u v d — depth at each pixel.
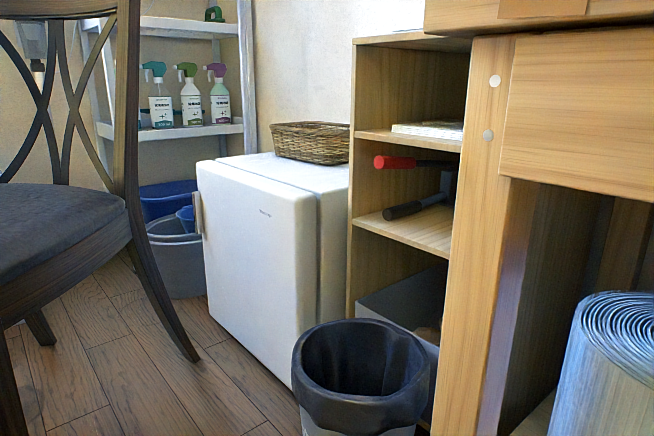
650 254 0.799
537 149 0.323
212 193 1.077
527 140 0.328
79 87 0.876
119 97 0.820
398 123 0.847
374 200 0.858
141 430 0.889
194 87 1.705
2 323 0.545
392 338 0.762
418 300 1.030
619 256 0.748
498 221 0.373
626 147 0.278
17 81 1.482
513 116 0.332
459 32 0.346
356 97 0.758
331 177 0.947
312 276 0.863
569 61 0.294
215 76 1.756
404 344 0.750
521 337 0.709
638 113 0.270
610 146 0.285
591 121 0.291
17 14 0.866
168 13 1.745
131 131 0.831
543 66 0.308
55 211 0.677
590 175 0.298
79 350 1.150
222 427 0.898
